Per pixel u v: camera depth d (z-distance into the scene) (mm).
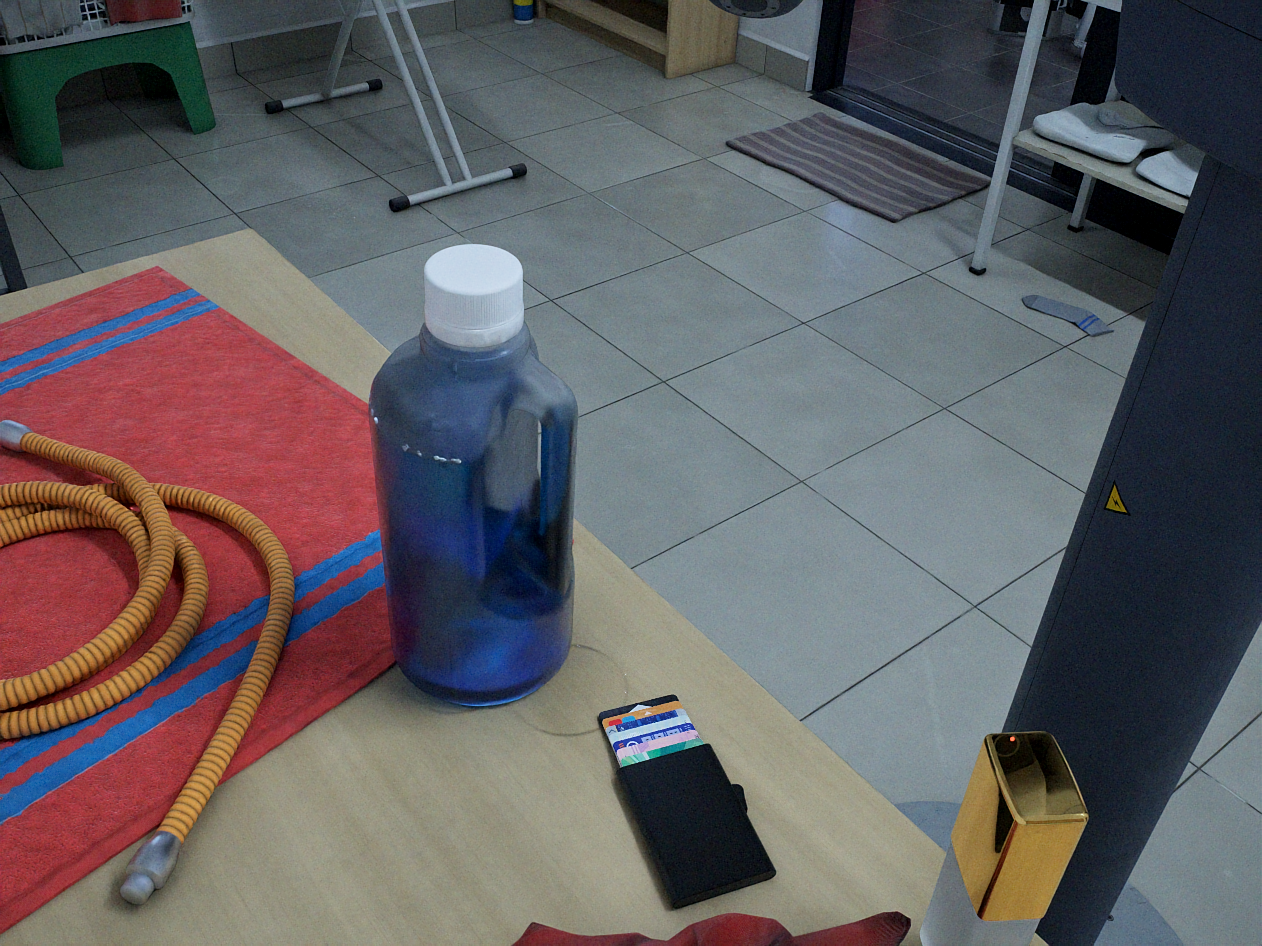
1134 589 857
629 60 3875
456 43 3953
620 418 2278
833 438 2249
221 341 861
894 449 2227
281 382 821
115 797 548
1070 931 1106
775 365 2445
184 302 902
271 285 931
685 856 527
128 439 763
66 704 574
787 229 2939
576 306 2609
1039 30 2431
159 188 3012
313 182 3068
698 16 3691
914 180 3180
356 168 3144
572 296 2644
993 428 2291
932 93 3721
